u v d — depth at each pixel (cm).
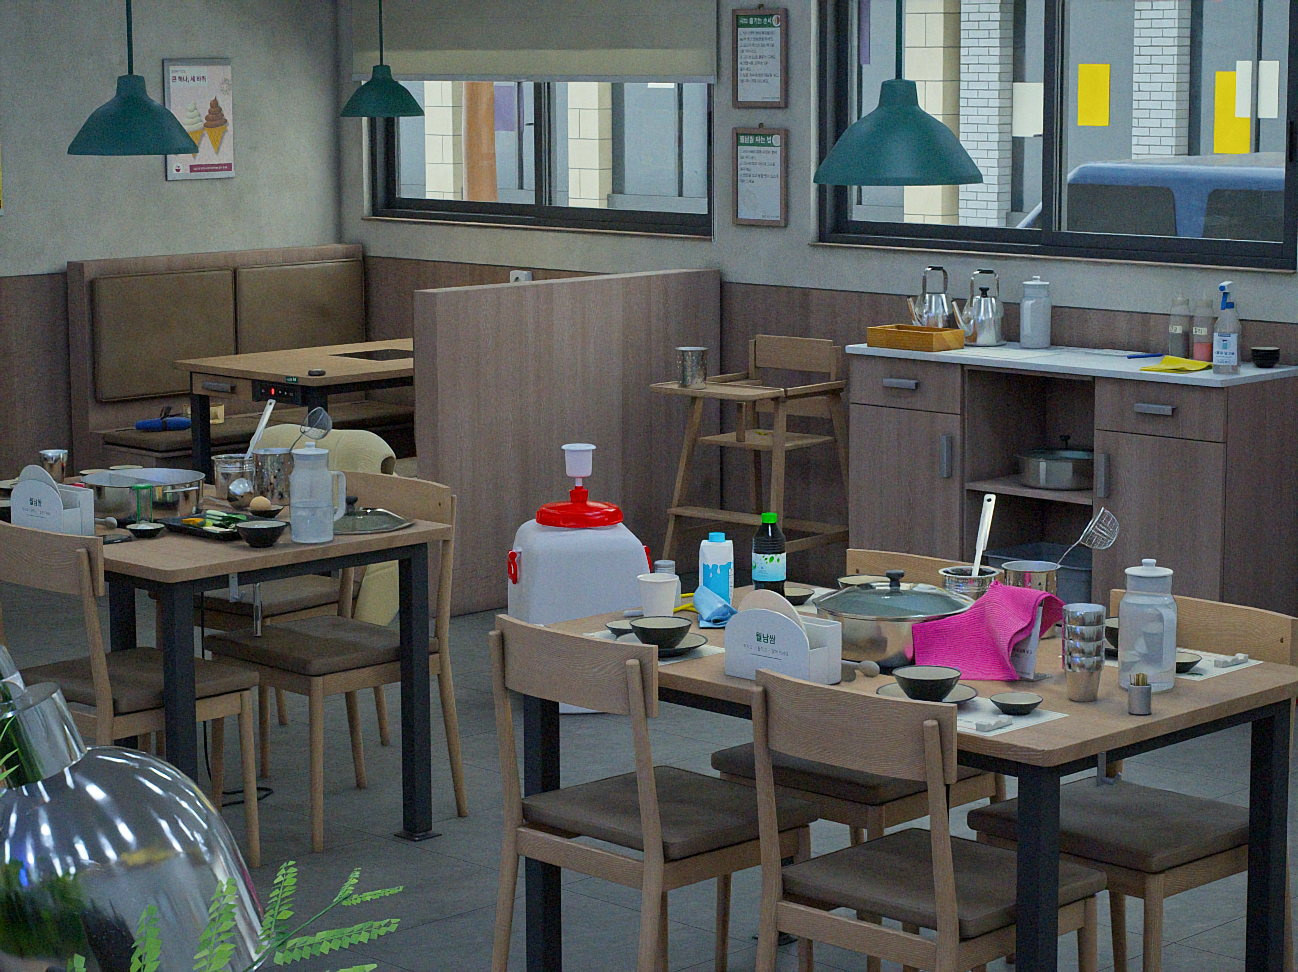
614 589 800.3
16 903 183.3
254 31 1121.7
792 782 558.2
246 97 1122.2
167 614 624.0
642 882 510.5
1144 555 850.1
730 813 526.1
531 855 531.4
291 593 740.1
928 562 585.7
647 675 501.6
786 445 943.5
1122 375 846.2
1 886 183.8
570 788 544.2
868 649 514.3
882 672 511.1
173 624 622.9
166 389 1084.8
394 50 1123.6
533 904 550.3
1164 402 839.3
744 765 566.4
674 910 621.0
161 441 1039.3
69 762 188.1
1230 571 835.8
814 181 512.6
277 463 696.6
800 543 945.3
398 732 783.7
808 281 988.6
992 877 484.8
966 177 504.9
